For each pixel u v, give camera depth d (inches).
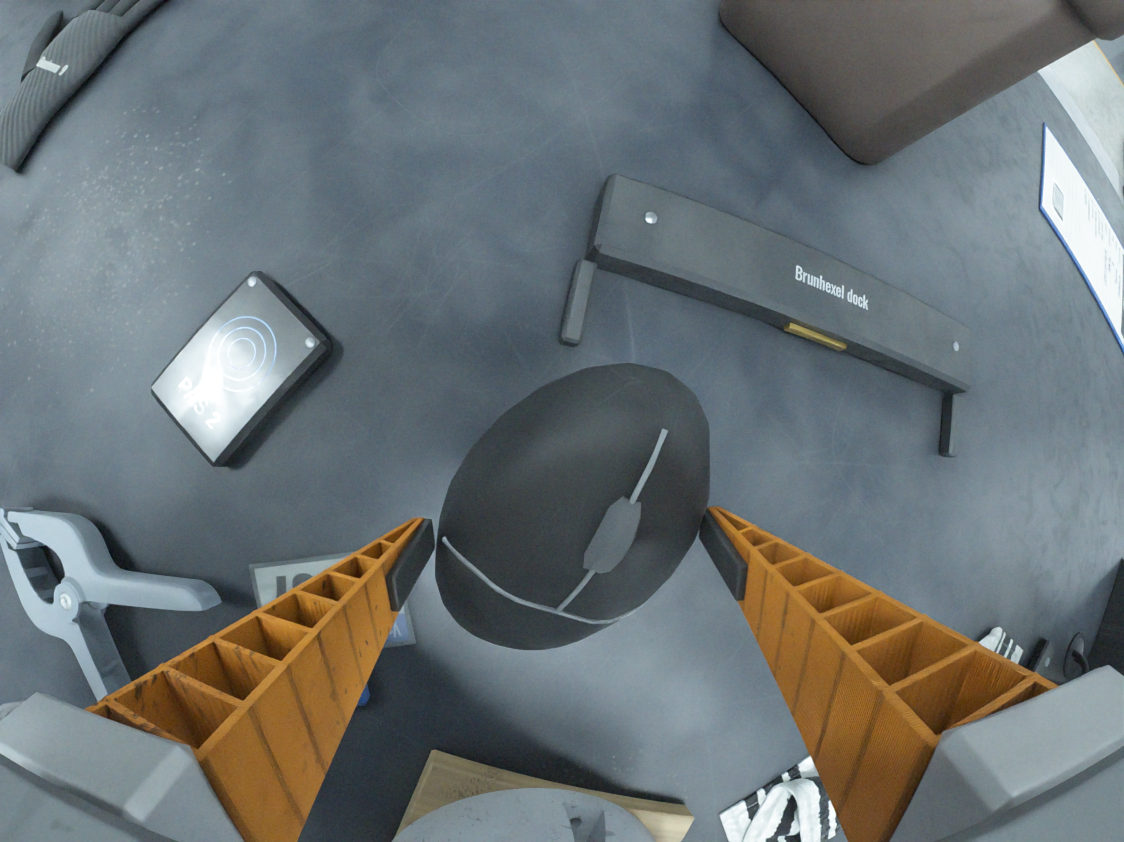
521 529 4.01
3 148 8.98
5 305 9.32
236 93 11.08
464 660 11.00
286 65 11.39
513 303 11.94
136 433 10.01
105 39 9.83
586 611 4.29
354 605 3.17
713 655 12.07
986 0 6.97
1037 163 17.78
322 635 2.67
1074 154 19.35
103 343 9.97
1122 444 17.47
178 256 10.53
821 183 14.10
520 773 10.93
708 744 11.84
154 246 10.41
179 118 10.72
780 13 11.99
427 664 10.84
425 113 11.98
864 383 13.65
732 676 12.12
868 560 13.19
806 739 2.42
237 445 9.98
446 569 4.81
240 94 11.10
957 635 2.03
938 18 8.37
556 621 4.44
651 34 13.54
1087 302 17.52
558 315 12.11
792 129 14.13
